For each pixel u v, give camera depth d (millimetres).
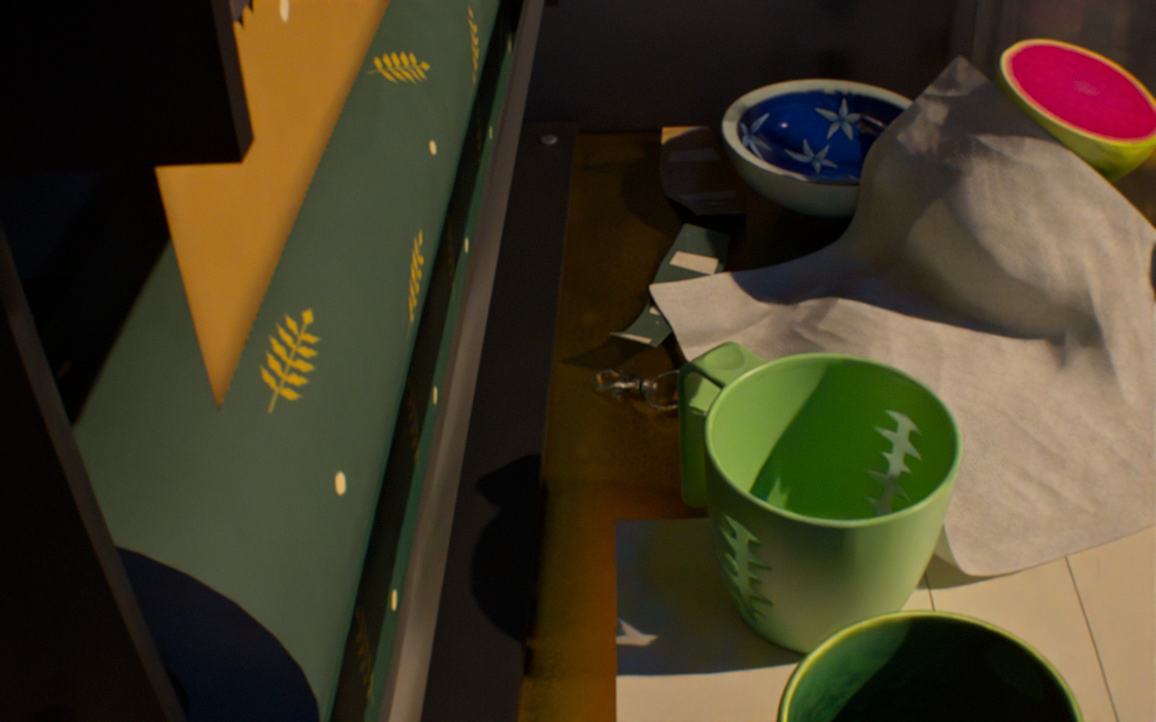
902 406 475
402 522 417
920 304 609
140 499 271
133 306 322
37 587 232
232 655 280
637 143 780
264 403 311
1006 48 738
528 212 701
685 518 533
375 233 390
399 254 401
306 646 285
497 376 592
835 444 501
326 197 380
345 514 323
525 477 539
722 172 746
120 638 239
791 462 506
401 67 461
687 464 515
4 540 224
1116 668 455
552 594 504
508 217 698
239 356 250
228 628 274
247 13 251
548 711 460
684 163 751
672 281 660
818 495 513
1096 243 561
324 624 299
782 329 615
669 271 665
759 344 611
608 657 478
